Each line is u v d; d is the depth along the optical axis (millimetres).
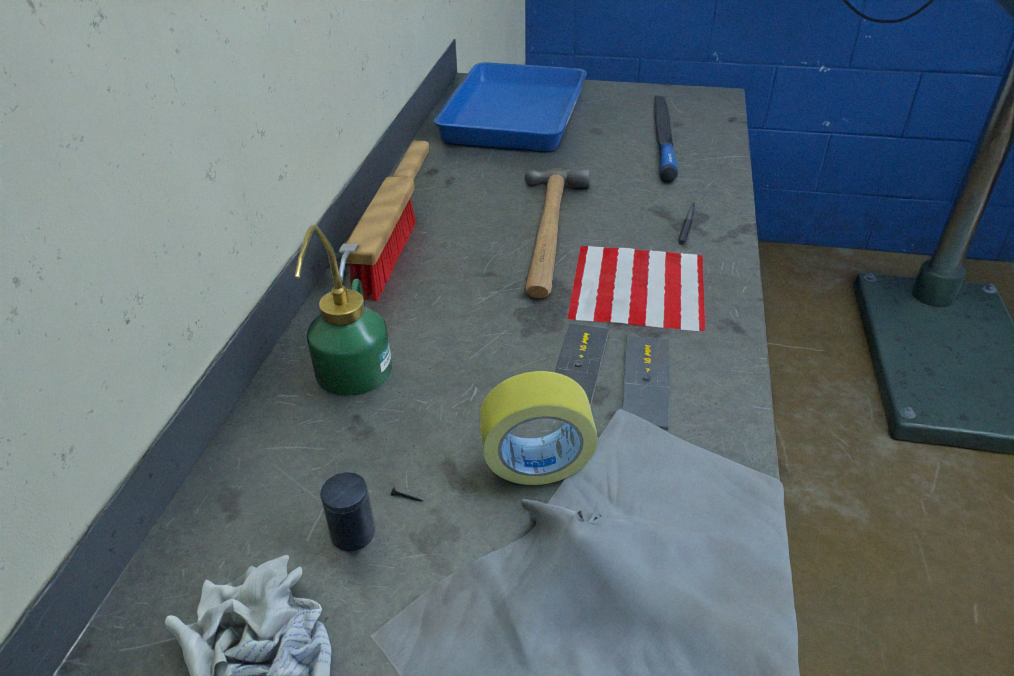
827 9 2230
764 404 870
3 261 554
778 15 2264
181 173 750
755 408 865
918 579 1674
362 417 865
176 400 783
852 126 2419
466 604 682
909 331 2228
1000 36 2188
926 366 2111
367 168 1208
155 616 680
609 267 1083
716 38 2336
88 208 632
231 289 864
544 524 715
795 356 2243
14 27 542
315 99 1020
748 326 978
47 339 603
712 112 1484
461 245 1136
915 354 2150
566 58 2460
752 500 765
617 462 806
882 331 2230
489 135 1363
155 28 689
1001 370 2094
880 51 2271
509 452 780
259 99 879
